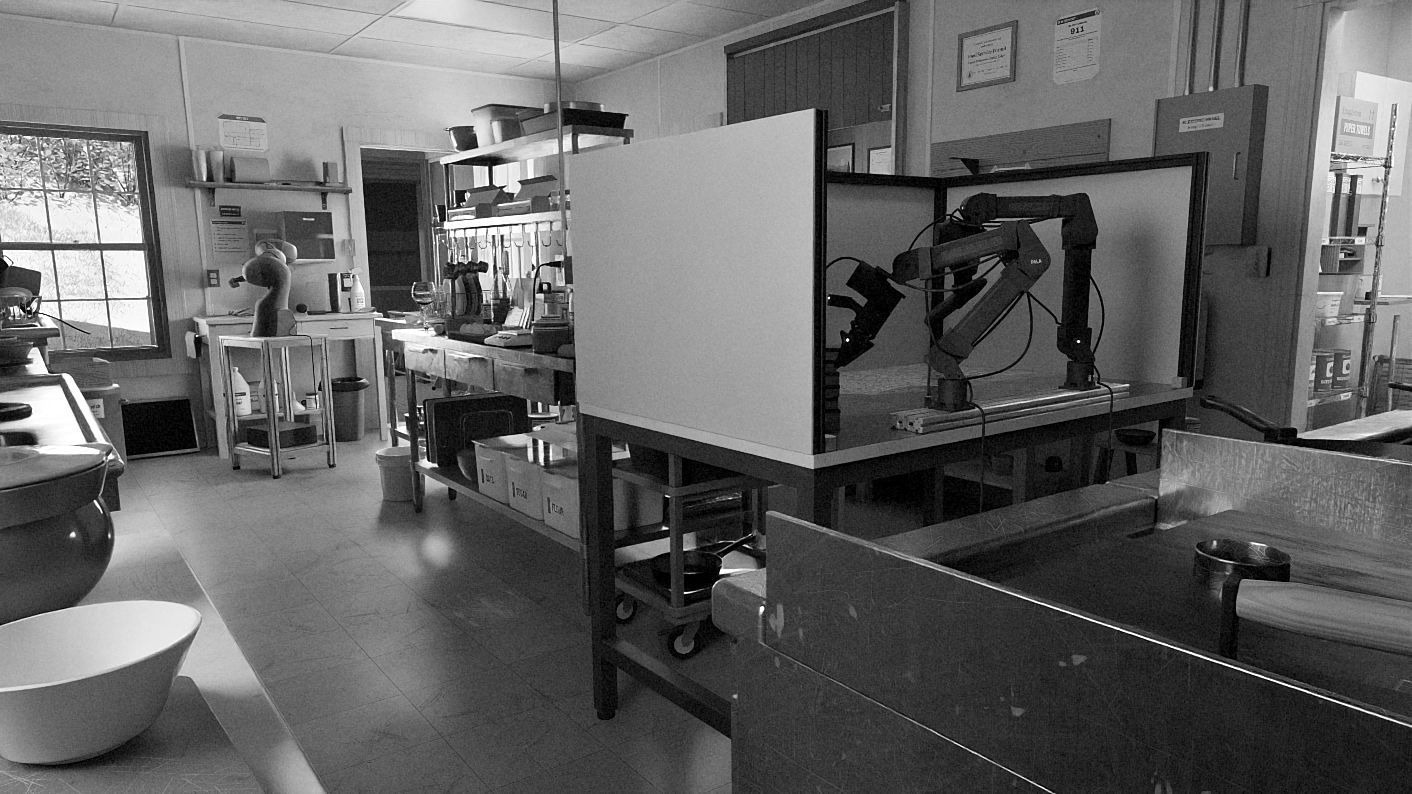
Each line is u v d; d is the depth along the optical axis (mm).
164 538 1034
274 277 5378
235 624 3192
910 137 4822
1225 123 3500
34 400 2246
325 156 6518
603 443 2380
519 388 3373
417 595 3436
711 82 6113
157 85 5914
